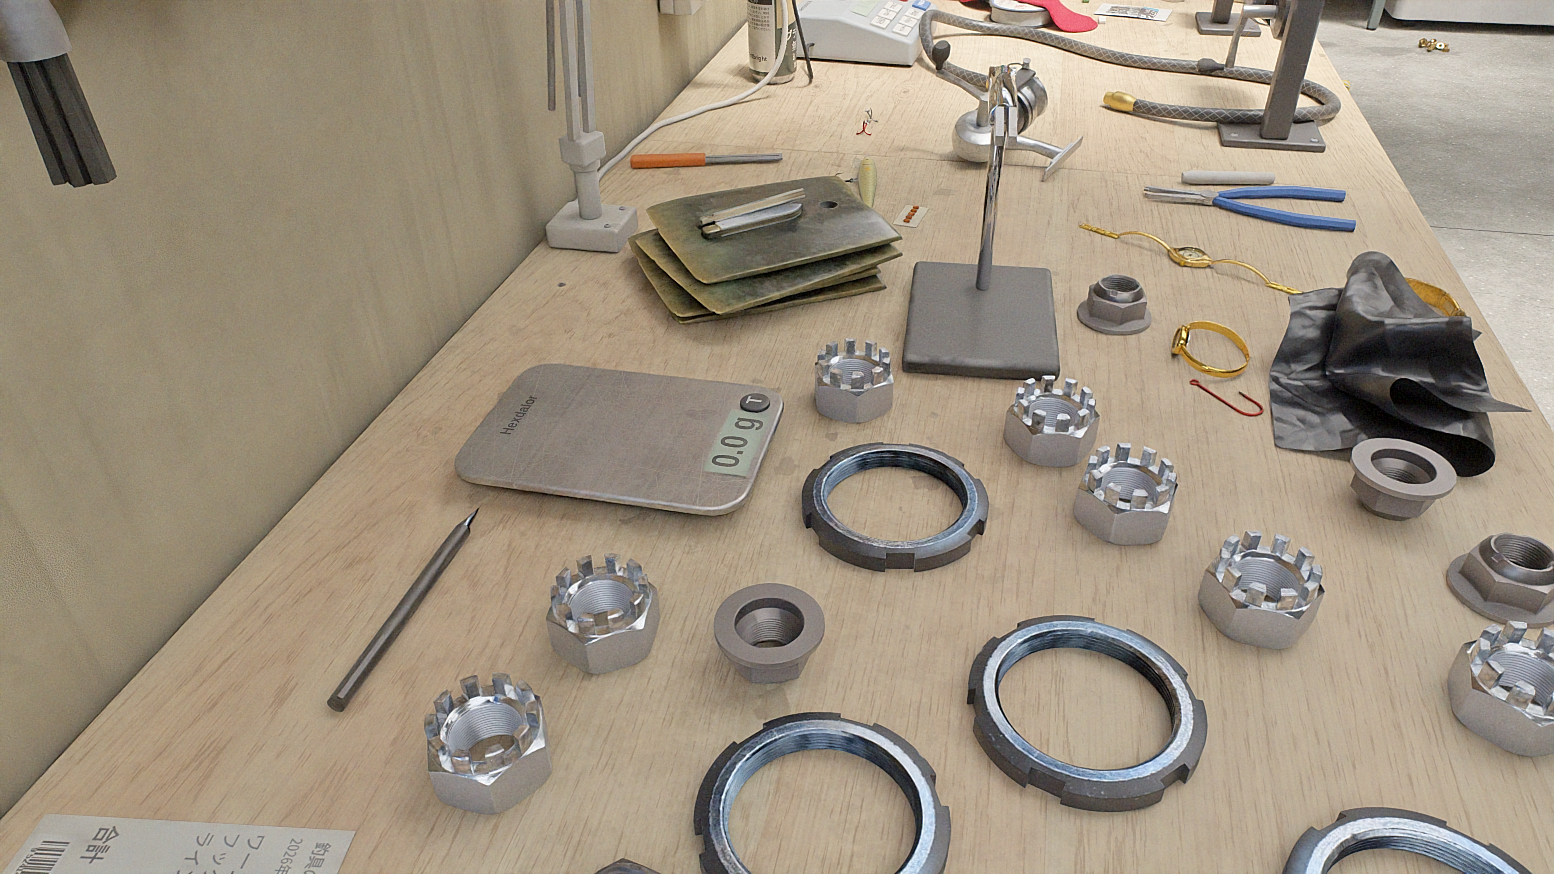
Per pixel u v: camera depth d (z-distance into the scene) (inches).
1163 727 18.07
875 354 26.13
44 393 17.15
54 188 16.88
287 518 22.92
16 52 13.55
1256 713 18.28
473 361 28.01
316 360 23.86
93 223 17.67
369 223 25.20
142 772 17.67
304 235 22.95
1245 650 19.44
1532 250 96.09
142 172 18.53
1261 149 39.12
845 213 31.55
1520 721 17.17
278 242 22.16
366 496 23.49
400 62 25.64
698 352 28.19
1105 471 22.39
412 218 26.96
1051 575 21.11
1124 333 28.50
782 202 30.86
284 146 21.99
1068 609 20.35
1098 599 20.55
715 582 21.11
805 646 18.29
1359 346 25.38
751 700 18.69
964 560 21.51
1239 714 18.27
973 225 34.25
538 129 33.27
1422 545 21.65
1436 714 18.20
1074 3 56.10
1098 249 32.72
